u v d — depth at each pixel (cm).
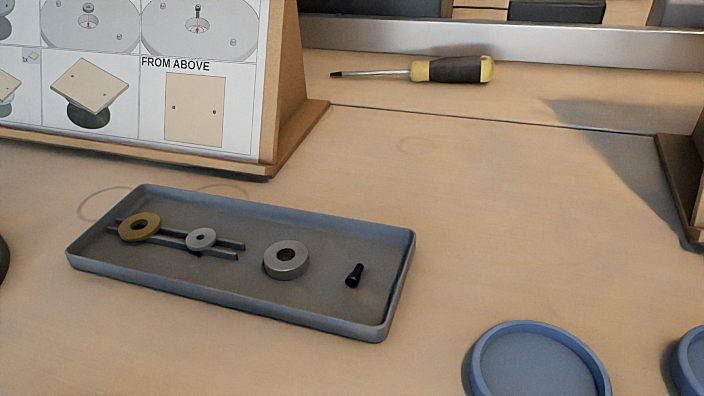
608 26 61.0
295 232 39.6
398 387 28.2
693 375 26.0
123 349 31.6
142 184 44.0
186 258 37.8
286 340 31.4
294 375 29.3
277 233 39.6
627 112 53.0
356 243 38.0
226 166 46.0
